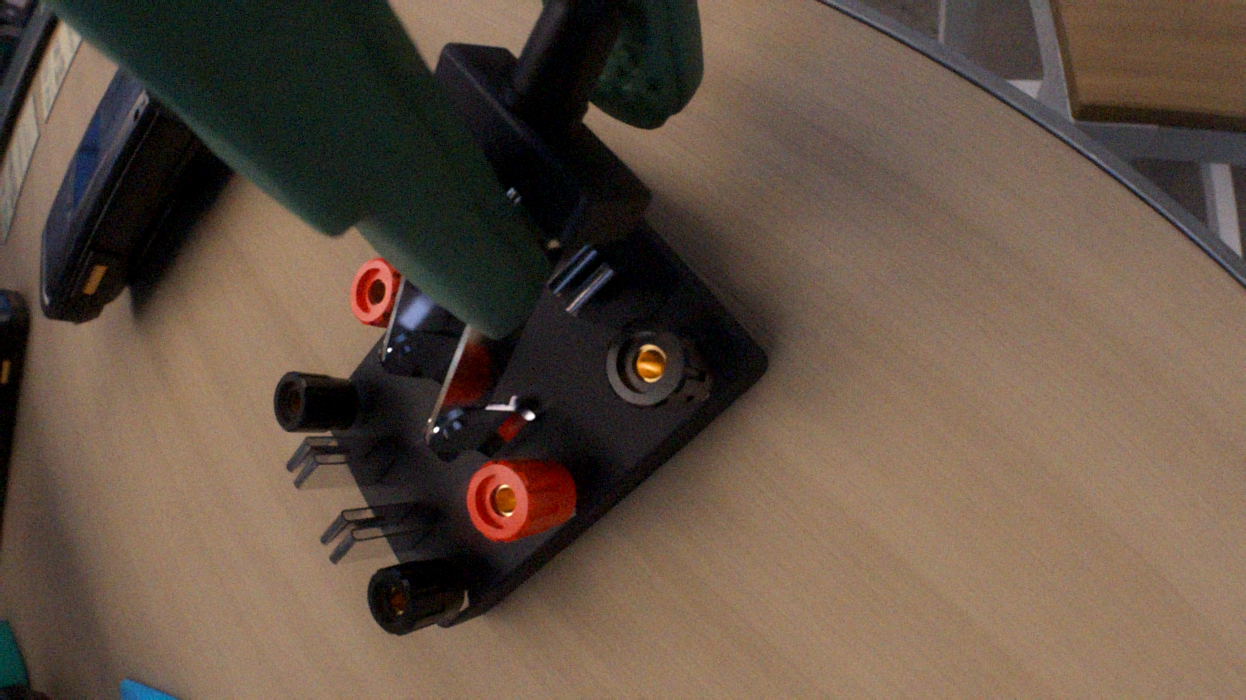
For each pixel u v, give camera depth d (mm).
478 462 111
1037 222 87
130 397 204
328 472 106
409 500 117
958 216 92
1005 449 86
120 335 214
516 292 69
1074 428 81
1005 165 89
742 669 99
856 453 96
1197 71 152
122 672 202
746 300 106
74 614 233
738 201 108
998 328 88
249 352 165
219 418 170
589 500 101
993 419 87
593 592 112
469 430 94
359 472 113
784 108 106
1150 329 77
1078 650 76
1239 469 68
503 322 71
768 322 104
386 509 109
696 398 88
